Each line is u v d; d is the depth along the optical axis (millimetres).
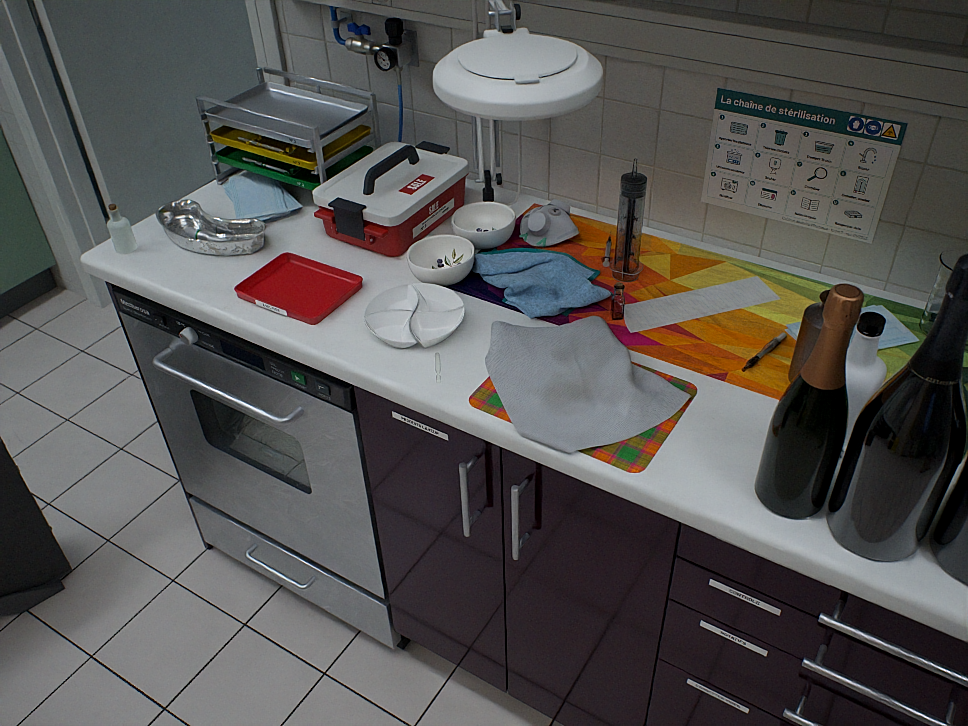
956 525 969
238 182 1763
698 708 1396
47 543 2046
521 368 1309
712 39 1321
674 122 1487
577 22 1426
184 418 1818
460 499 1428
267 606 2061
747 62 1312
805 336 1208
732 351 1333
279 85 1810
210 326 1565
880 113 1298
